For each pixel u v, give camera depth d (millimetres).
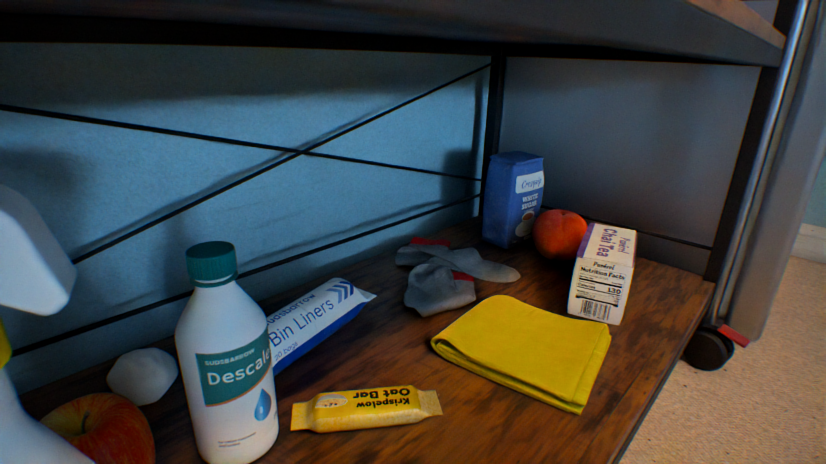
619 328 528
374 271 651
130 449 287
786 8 518
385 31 502
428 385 428
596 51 677
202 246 303
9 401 148
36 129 386
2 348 143
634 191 738
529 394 416
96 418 295
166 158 474
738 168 592
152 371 378
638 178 729
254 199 565
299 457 346
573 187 807
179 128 476
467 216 941
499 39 608
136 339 500
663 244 728
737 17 275
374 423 369
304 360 457
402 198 774
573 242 665
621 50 654
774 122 597
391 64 674
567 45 704
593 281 527
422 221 832
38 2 249
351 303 499
